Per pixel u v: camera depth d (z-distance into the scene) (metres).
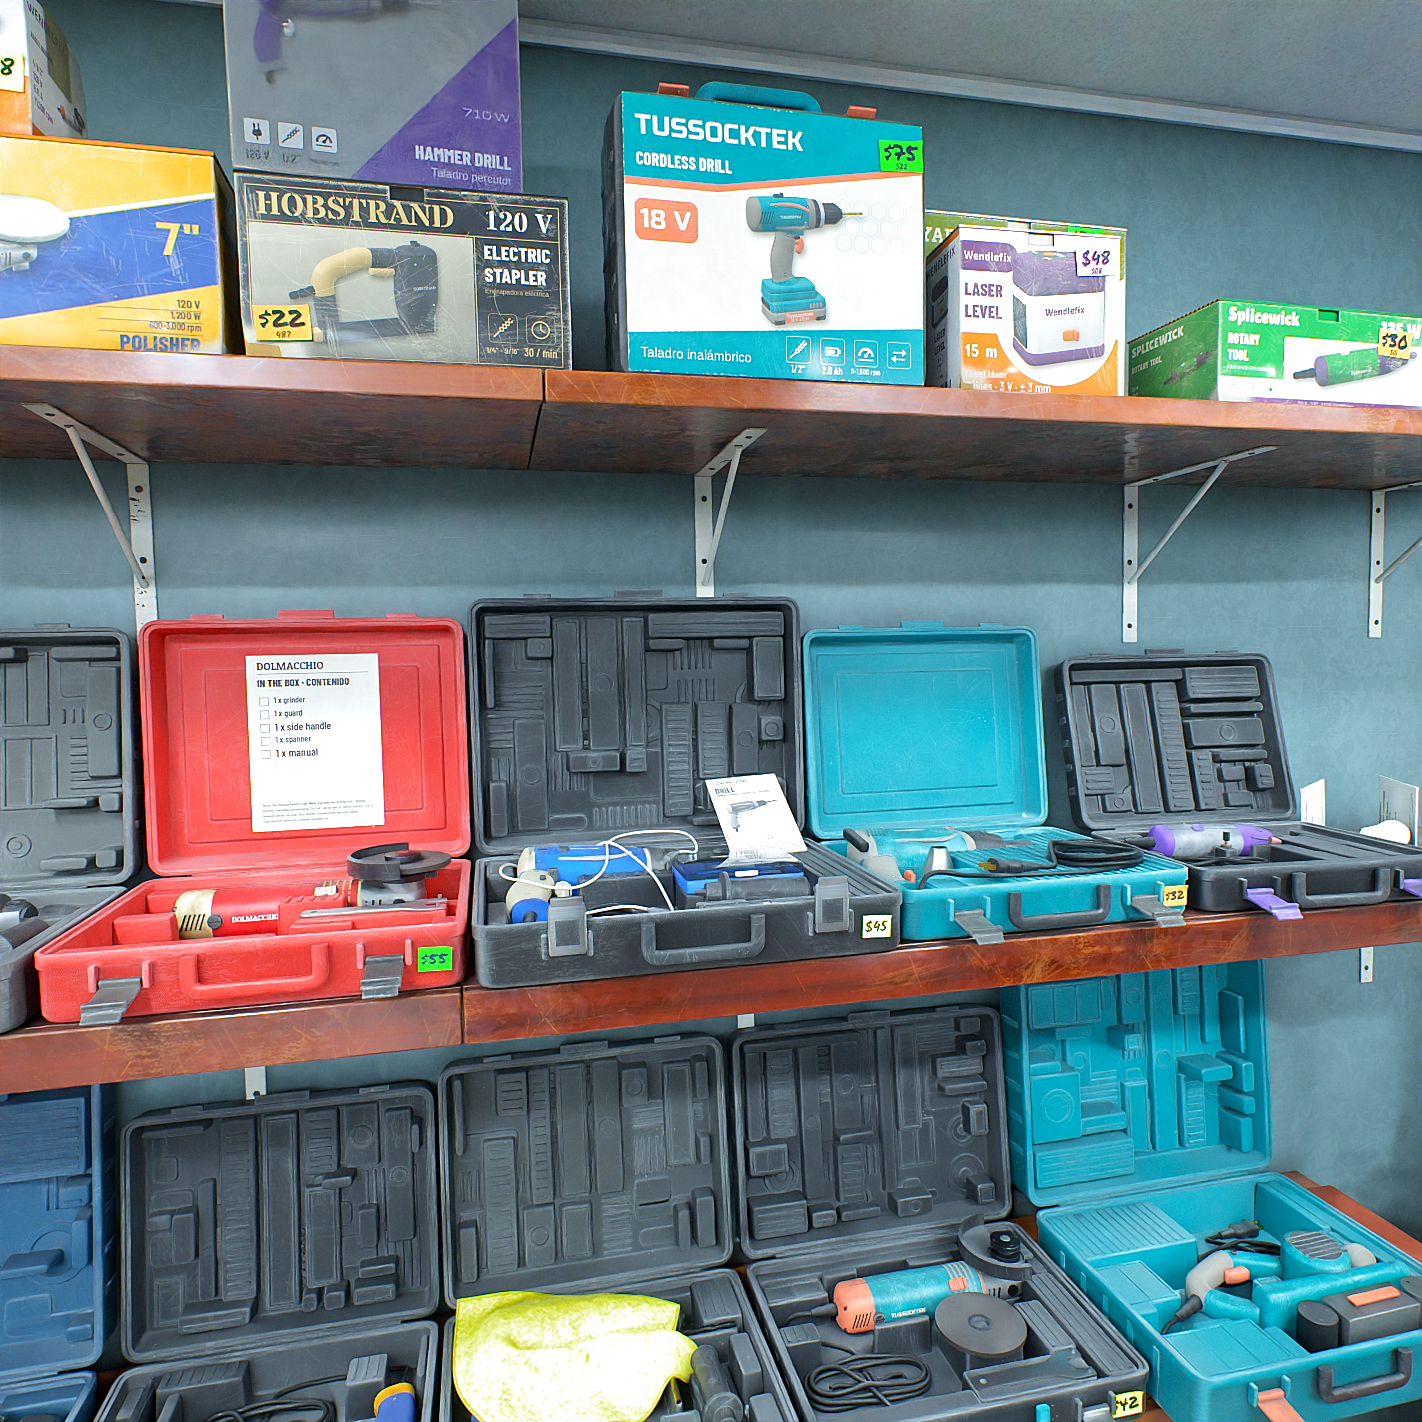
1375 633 1.650
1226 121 1.516
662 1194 1.379
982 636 1.456
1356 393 1.170
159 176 0.864
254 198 0.883
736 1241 1.452
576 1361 1.174
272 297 0.891
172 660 1.219
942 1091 1.466
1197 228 1.528
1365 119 1.547
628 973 0.971
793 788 1.378
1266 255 1.559
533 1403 1.140
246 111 0.873
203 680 1.223
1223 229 1.539
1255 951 1.154
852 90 1.387
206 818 1.226
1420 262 1.628
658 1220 1.377
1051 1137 1.452
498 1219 1.315
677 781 1.357
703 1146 1.381
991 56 1.362
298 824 1.248
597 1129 1.356
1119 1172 1.467
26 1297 1.195
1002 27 1.299
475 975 0.992
